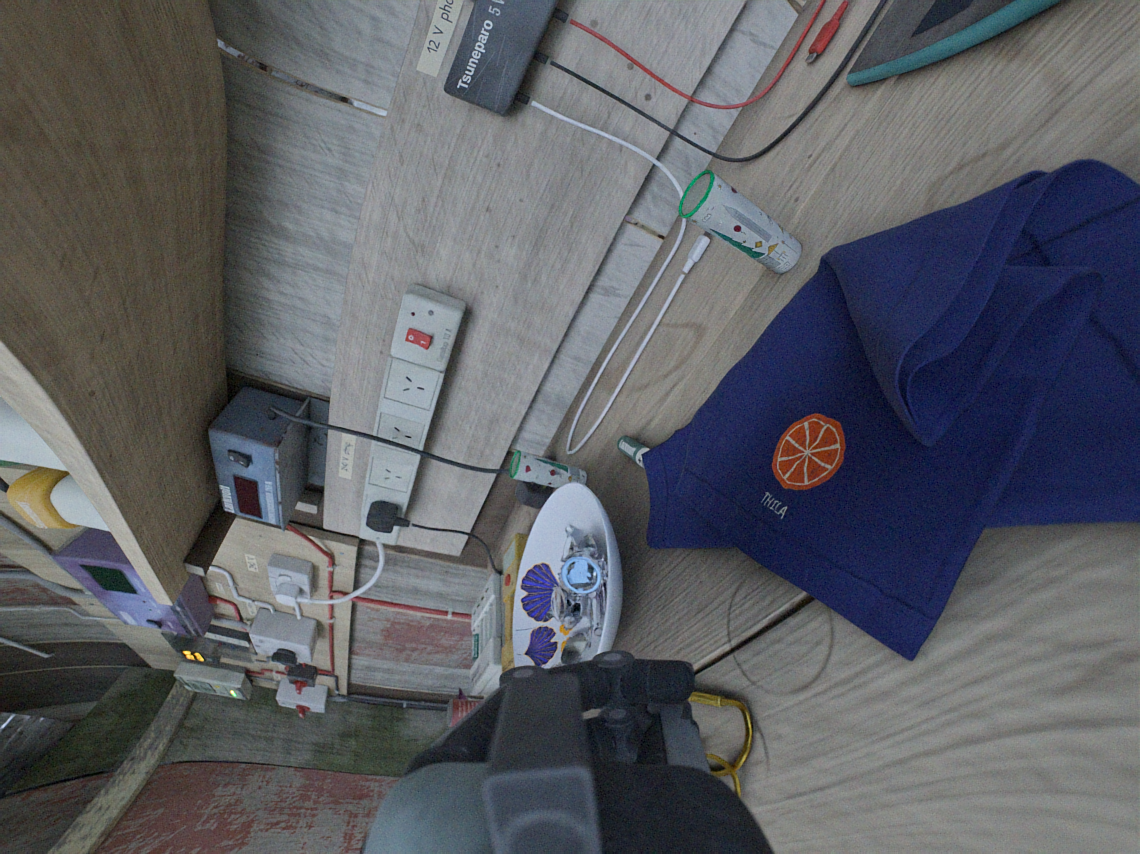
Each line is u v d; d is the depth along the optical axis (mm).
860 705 127
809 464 172
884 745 113
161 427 309
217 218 298
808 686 149
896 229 140
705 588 223
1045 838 79
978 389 111
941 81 147
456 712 434
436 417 497
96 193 191
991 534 105
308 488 578
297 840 912
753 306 248
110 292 214
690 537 232
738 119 317
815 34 237
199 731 973
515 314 422
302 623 781
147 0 194
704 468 240
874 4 193
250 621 779
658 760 102
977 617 102
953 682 102
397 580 773
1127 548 78
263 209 321
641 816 57
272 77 253
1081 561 84
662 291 372
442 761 79
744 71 301
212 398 400
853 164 189
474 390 479
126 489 274
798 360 189
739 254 274
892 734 113
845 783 119
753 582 194
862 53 181
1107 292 89
